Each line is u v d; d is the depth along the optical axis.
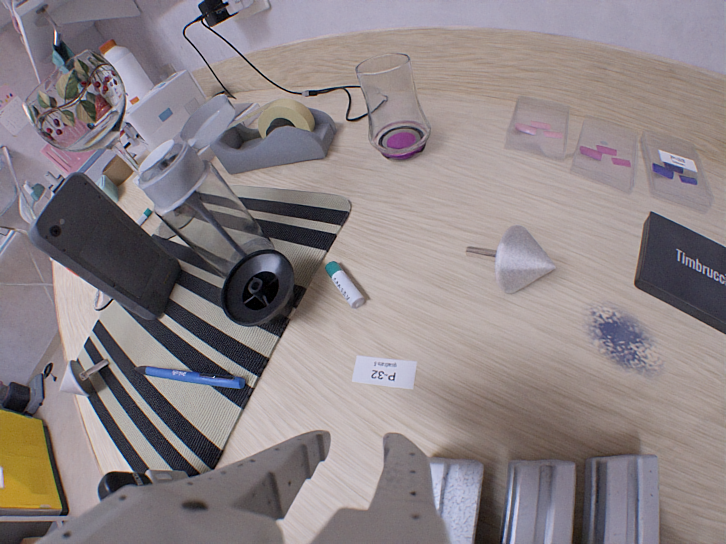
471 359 0.175
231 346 0.222
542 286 0.186
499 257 0.167
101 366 0.240
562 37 0.214
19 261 1.387
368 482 0.150
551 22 0.216
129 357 0.246
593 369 0.147
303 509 0.147
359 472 0.154
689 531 0.076
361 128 0.348
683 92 0.168
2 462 0.798
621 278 0.169
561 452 0.129
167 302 0.271
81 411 0.229
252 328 0.226
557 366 0.156
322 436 0.092
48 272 1.607
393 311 0.208
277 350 0.214
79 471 1.085
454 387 0.169
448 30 0.278
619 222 0.191
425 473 0.063
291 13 0.374
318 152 0.321
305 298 0.233
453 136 0.296
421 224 0.242
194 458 0.176
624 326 0.152
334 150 0.335
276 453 0.075
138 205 0.437
